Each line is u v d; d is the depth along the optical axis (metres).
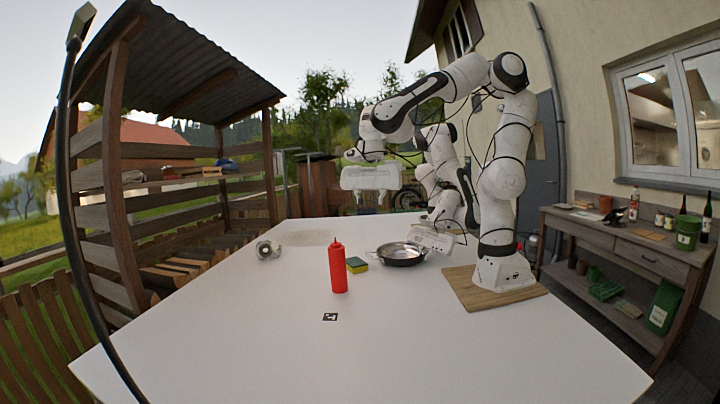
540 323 0.410
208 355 0.423
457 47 4.453
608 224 0.983
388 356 0.437
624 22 0.609
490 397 0.265
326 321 0.593
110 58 0.521
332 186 4.806
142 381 0.279
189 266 1.139
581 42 1.210
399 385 0.349
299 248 1.249
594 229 1.091
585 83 1.346
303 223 1.861
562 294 1.579
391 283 0.787
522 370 0.297
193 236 1.642
